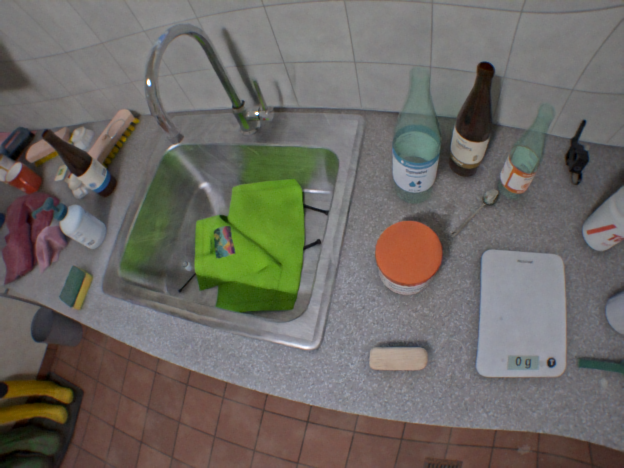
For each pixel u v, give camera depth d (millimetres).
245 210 896
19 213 817
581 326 484
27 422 1516
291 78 715
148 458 1358
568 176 598
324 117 766
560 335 474
